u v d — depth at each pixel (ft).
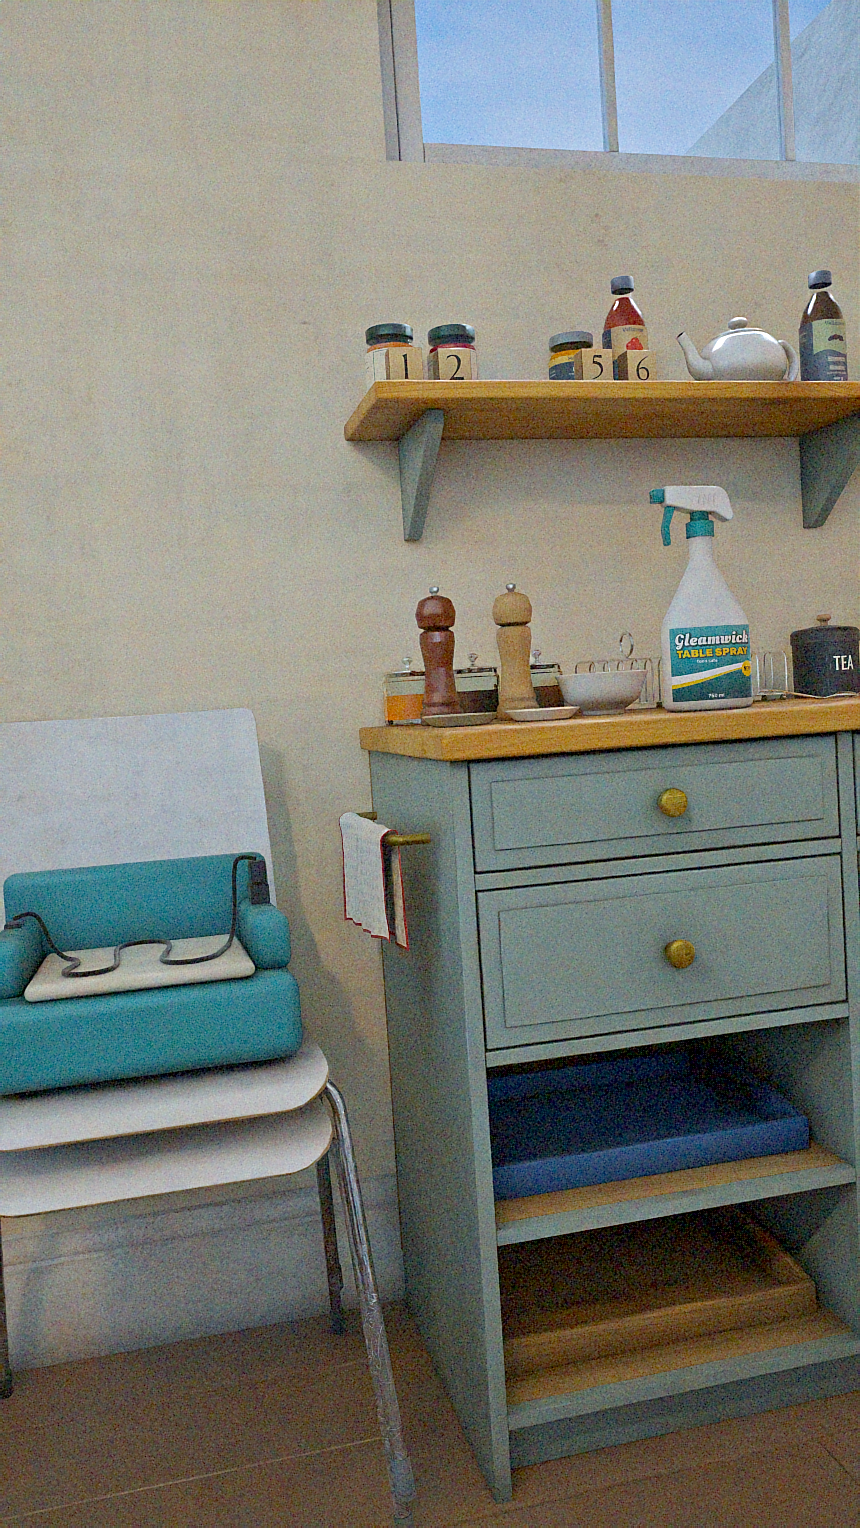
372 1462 4.448
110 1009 3.785
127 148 5.201
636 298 5.801
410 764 4.618
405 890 4.892
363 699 5.553
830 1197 4.660
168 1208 5.429
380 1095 5.650
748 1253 5.178
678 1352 4.495
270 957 4.069
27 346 5.135
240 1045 3.876
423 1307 5.186
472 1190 4.155
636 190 5.779
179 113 5.248
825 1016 4.411
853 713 4.318
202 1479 4.412
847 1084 4.482
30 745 4.895
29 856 4.837
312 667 5.490
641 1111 5.140
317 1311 5.544
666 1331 4.556
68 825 4.897
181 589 5.333
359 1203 4.078
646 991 4.217
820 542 6.097
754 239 5.940
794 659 5.719
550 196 5.675
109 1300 5.311
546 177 5.666
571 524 5.767
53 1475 4.491
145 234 5.234
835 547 6.119
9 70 5.073
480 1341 4.208
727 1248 5.246
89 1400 4.971
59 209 5.144
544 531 5.735
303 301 5.412
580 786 4.126
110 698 5.277
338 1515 4.169
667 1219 5.567
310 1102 4.229
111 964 4.097
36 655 5.194
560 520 5.752
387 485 5.540
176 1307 5.384
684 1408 4.514
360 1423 4.693
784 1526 3.975
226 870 4.728
